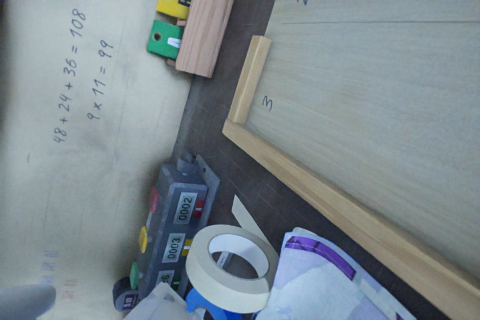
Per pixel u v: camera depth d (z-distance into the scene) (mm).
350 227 192
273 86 317
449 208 159
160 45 494
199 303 359
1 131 476
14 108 471
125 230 636
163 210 420
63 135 516
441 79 171
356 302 206
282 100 300
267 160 281
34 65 461
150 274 446
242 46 416
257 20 390
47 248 579
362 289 205
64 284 623
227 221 385
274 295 243
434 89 174
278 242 293
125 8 484
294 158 269
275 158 271
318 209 218
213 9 453
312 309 239
